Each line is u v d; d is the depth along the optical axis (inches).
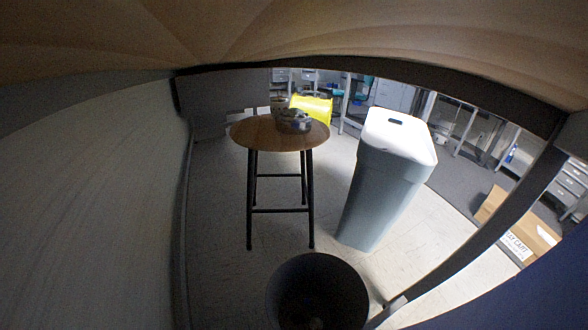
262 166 49.59
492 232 7.36
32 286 2.67
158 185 22.58
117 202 11.75
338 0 3.06
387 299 21.08
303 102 61.99
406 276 23.68
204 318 18.87
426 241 28.95
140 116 18.69
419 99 91.88
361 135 18.48
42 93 3.32
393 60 11.84
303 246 29.28
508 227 6.25
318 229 32.28
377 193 20.09
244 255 27.50
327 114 60.33
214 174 46.05
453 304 18.23
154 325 10.84
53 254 4.36
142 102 19.40
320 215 35.15
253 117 23.45
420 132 22.32
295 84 186.42
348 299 16.08
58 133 5.60
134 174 15.83
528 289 2.80
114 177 11.87
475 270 21.95
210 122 63.17
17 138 2.85
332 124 83.75
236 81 41.32
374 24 4.40
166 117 31.34
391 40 5.95
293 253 28.15
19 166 3.04
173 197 28.55
